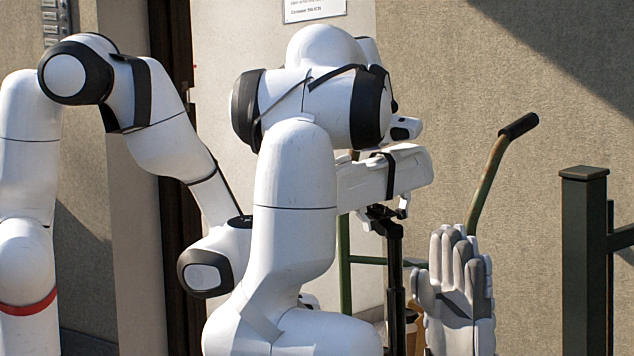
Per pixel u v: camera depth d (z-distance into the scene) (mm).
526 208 3789
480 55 3802
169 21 4904
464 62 3840
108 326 5020
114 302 4976
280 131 2133
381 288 6209
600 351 3015
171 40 4913
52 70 2604
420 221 4030
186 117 2700
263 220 2137
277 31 5652
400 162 2751
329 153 2143
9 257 2651
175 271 5055
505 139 3519
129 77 2656
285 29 5678
